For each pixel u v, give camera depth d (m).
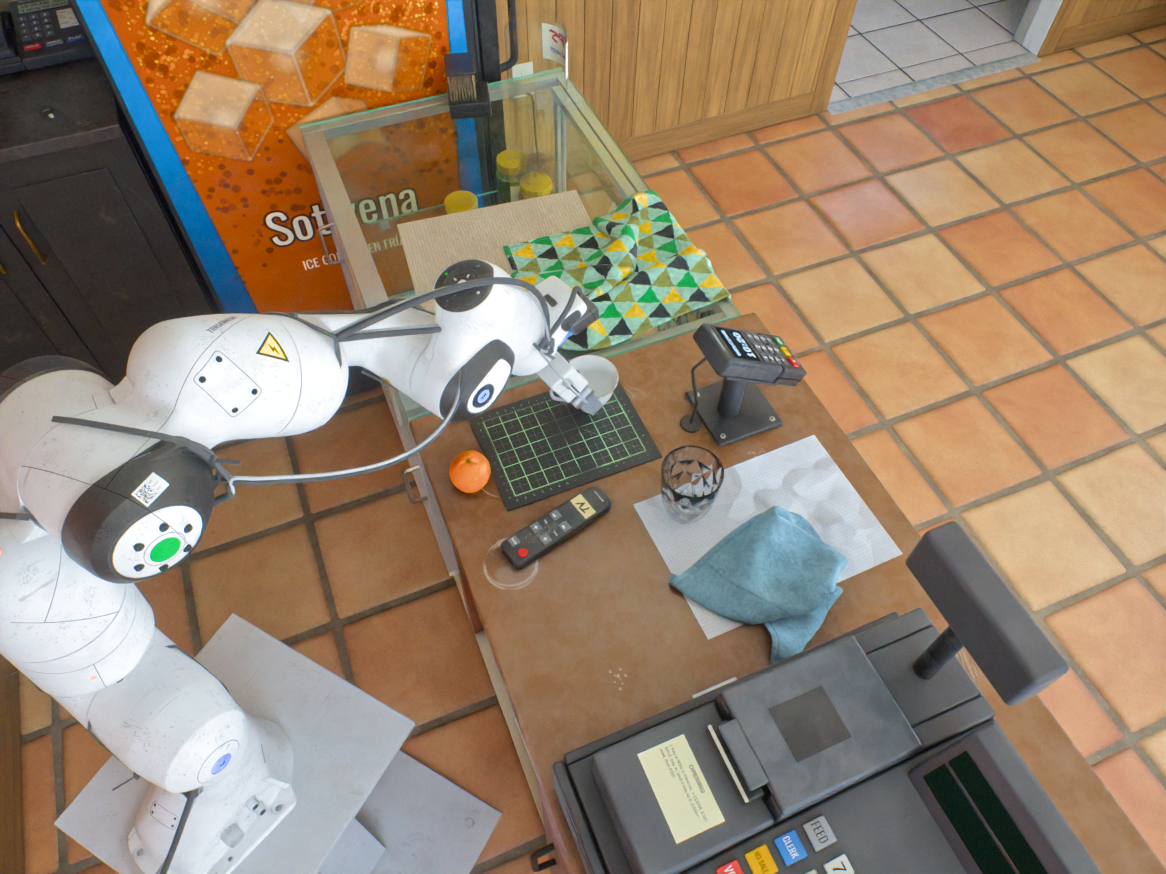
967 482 2.293
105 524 0.589
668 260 1.439
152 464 0.615
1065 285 2.747
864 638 0.863
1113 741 1.891
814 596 1.052
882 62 3.519
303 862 1.076
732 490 1.190
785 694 0.816
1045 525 2.214
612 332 1.360
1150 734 1.902
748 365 1.122
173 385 0.643
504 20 2.500
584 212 1.536
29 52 1.821
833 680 0.825
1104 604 2.084
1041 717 1.006
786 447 1.235
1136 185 3.053
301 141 1.735
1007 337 2.609
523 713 1.004
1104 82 3.446
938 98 3.376
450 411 0.865
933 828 0.761
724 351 1.108
